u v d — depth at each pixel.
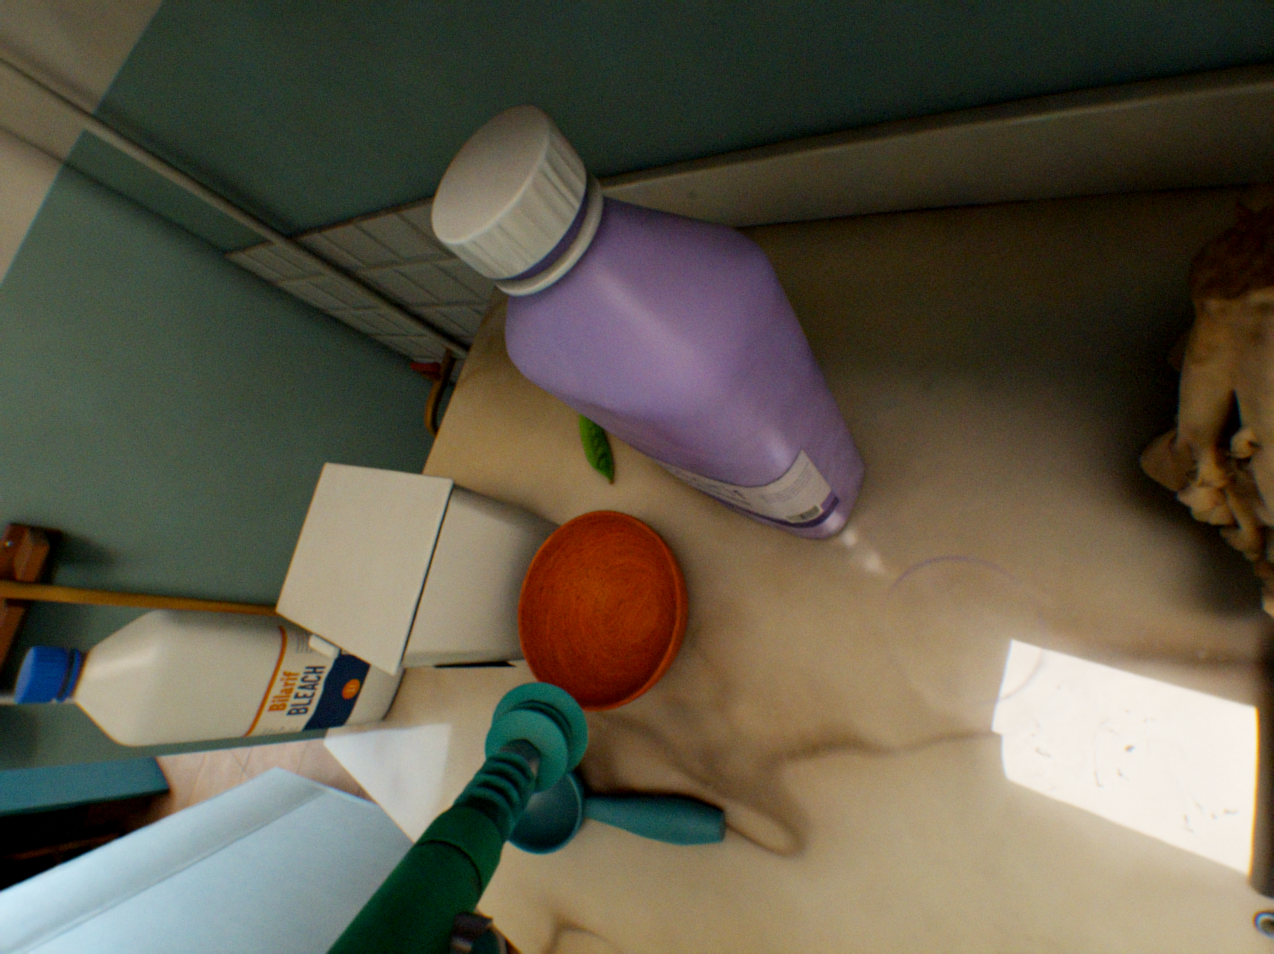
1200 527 0.215
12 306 0.694
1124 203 0.264
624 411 0.153
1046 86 0.240
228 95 0.444
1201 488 0.186
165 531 0.891
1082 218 0.273
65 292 0.736
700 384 0.136
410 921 0.081
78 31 0.413
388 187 0.519
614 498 0.386
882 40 0.245
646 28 0.277
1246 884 0.179
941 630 0.256
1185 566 0.214
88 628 0.827
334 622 0.316
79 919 1.120
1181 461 0.189
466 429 0.504
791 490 0.211
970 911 0.219
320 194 0.576
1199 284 0.159
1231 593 0.204
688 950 0.274
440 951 0.082
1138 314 0.248
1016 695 0.233
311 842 1.361
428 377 0.954
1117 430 0.240
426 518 0.296
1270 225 0.144
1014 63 0.235
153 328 0.827
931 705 0.249
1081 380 0.253
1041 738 0.224
